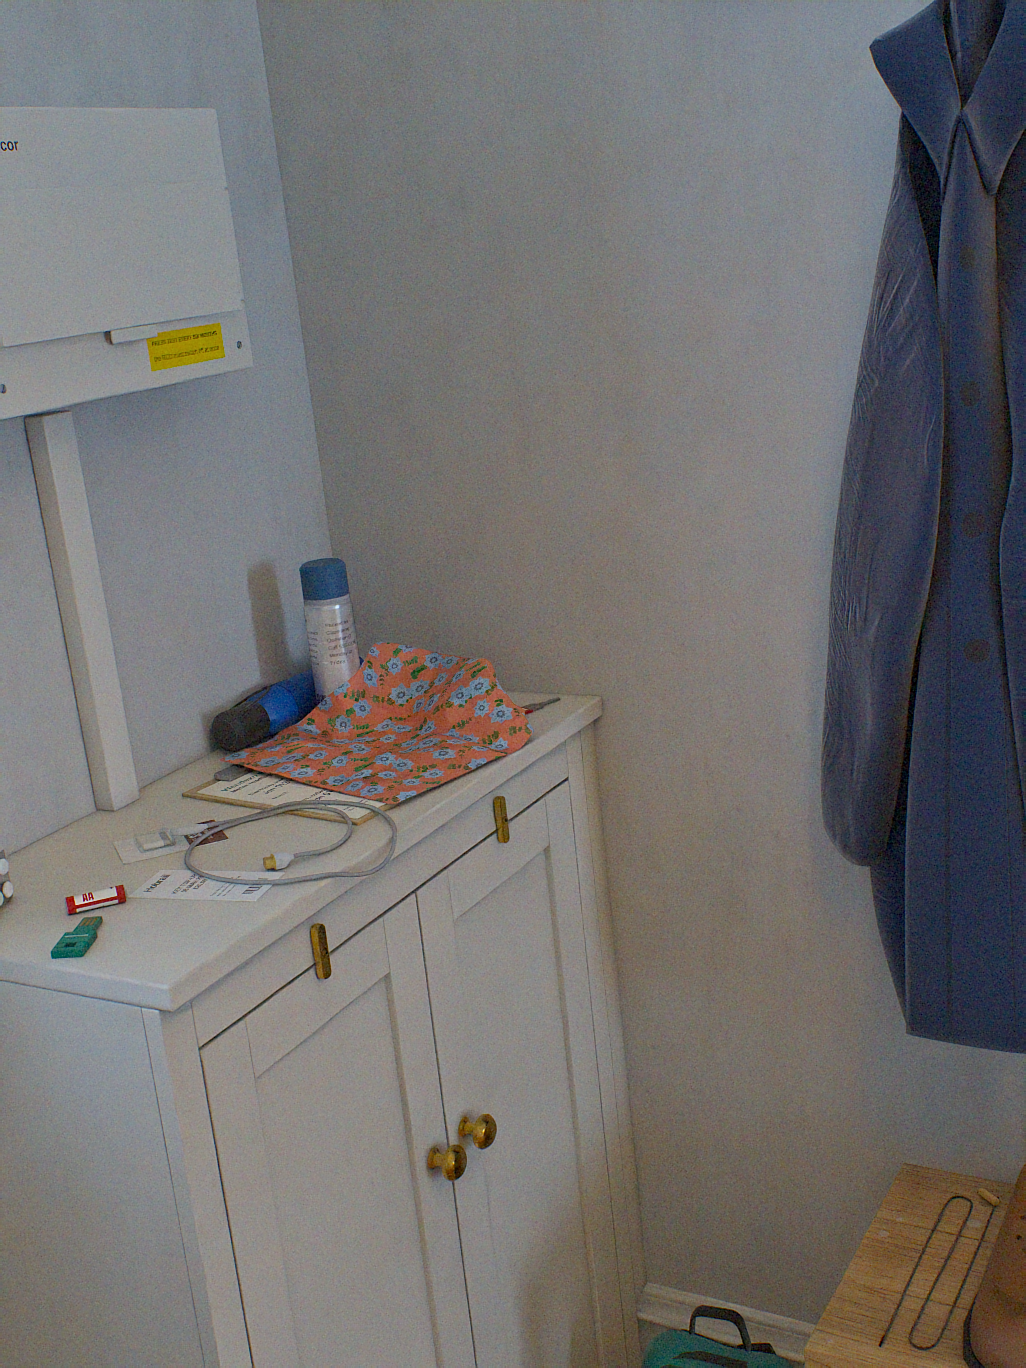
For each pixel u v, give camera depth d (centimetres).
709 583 171.9
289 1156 139.3
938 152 141.0
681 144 159.9
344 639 176.7
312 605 175.7
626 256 166.0
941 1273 158.8
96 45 158.3
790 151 154.9
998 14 138.5
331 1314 145.8
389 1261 153.7
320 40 176.0
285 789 160.9
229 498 178.2
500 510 181.9
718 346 163.9
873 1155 182.3
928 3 145.4
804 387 160.8
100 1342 138.3
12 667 152.4
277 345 184.3
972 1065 173.2
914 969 159.7
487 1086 168.2
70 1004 127.7
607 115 162.7
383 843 145.7
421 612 191.1
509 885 170.3
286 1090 138.5
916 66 139.4
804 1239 190.2
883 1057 178.1
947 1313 153.2
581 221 167.3
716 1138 192.2
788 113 154.0
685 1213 197.6
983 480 142.9
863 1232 185.9
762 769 175.2
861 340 156.8
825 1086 182.8
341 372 186.9
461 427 181.2
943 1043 174.1
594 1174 189.1
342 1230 146.7
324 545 193.6
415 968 153.7
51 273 141.2
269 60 179.8
